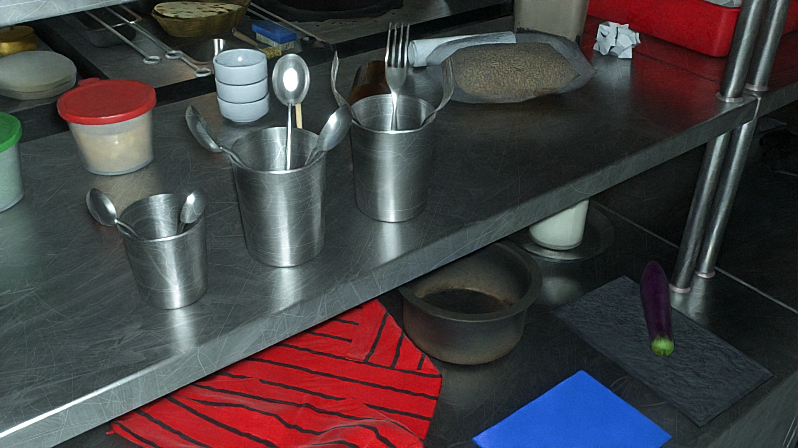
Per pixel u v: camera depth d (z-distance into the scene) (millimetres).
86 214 857
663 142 1029
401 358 1176
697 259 1378
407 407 1101
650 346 1212
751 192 1629
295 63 790
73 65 2073
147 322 704
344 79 1188
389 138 787
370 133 790
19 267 772
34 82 1960
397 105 858
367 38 2268
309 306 741
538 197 902
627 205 1576
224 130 1036
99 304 725
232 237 822
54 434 621
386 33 2304
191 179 925
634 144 1017
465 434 1063
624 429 1065
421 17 2409
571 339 1230
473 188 916
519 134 1038
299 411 1082
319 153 779
